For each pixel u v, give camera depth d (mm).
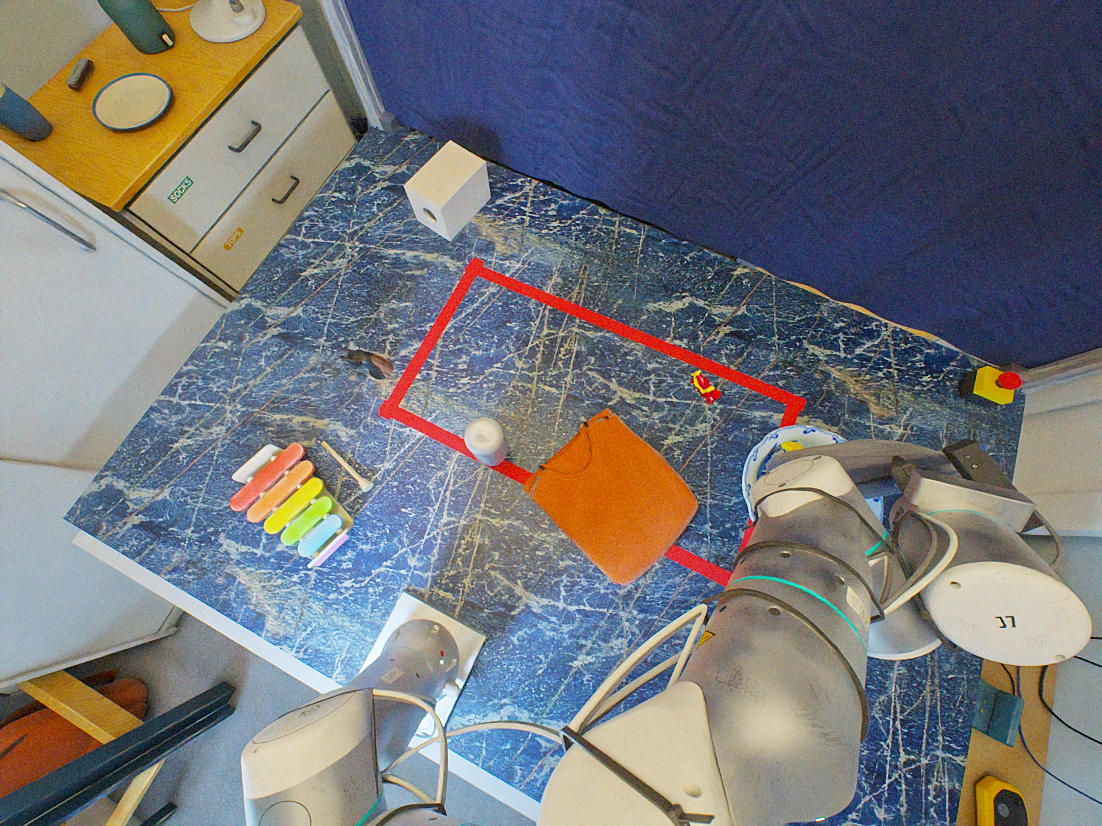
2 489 855
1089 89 516
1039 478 1108
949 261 792
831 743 213
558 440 889
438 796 372
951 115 595
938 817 710
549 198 1066
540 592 805
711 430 898
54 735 1177
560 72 810
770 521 391
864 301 968
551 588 807
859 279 908
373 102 1052
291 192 1315
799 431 844
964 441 494
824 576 306
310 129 1319
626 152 895
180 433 885
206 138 1058
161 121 1004
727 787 194
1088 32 478
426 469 869
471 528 837
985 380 879
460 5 775
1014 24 495
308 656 770
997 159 619
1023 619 323
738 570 347
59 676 1189
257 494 794
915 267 836
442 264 1008
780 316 977
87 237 827
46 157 970
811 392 925
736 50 647
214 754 1411
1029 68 523
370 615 790
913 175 688
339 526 779
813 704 224
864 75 603
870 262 863
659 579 813
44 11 999
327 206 1053
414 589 804
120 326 951
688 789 183
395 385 920
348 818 367
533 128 948
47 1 997
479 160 956
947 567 355
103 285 887
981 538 366
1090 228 642
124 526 831
